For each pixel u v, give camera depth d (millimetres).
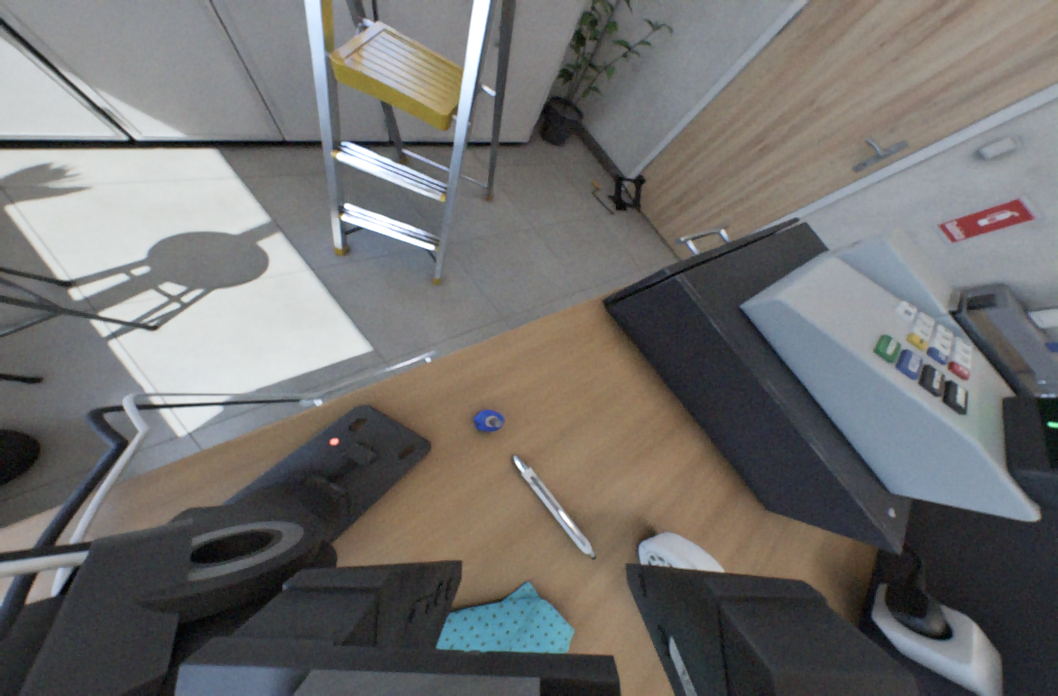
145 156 985
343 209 962
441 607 102
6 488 661
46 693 50
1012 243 1066
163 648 60
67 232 844
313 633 54
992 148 970
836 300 263
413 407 223
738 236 1715
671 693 228
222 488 168
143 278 877
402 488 203
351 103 1118
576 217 1781
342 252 1118
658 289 268
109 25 710
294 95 1013
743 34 1251
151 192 957
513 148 1762
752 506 330
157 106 889
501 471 233
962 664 255
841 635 53
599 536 247
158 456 769
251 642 50
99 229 874
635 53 1416
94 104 850
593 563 238
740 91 1359
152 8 713
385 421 204
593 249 1745
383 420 203
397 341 1112
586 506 252
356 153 791
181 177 1006
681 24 1374
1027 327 971
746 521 319
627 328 332
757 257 321
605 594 233
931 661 276
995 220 1062
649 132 1744
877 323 260
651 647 234
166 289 890
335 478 185
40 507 670
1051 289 1061
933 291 295
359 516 181
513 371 267
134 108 871
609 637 224
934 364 247
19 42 681
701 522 294
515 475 236
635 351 338
